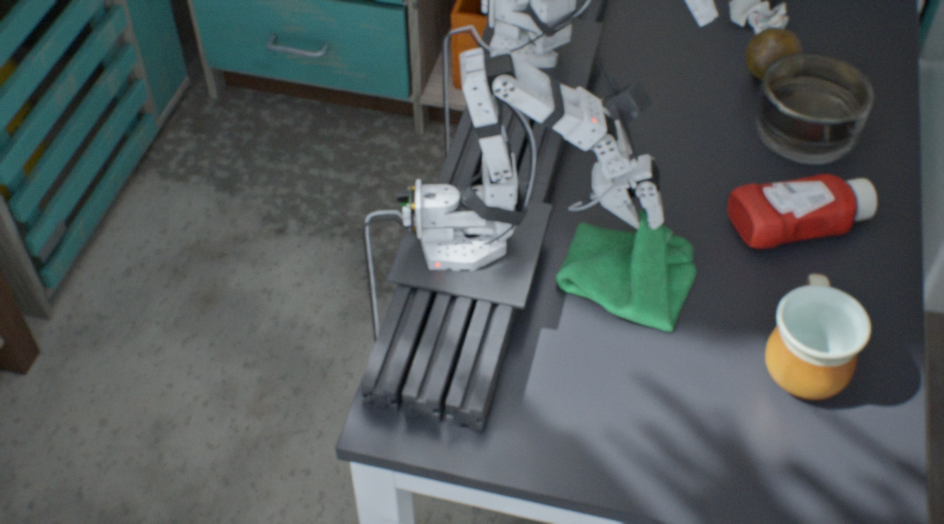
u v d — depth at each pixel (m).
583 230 1.352
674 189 1.410
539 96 1.111
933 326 1.552
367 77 2.412
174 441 1.995
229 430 2.010
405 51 2.333
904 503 1.119
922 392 1.207
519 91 1.096
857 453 1.157
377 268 2.261
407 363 1.194
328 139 2.513
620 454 1.158
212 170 2.449
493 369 1.180
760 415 1.188
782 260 1.331
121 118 2.263
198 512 1.903
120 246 2.303
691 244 1.349
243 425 2.017
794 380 1.165
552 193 1.407
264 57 2.446
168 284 2.236
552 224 1.372
